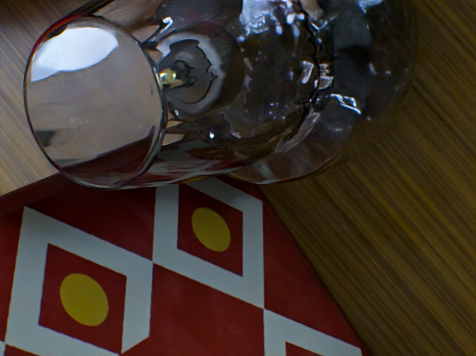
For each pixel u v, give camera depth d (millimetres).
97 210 318
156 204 337
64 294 292
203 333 322
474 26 330
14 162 432
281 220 379
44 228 300
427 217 352
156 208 336
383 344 371
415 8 337
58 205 308
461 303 354
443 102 340
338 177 365
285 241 373
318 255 375
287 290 360
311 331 357
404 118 348
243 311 339
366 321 373
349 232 368
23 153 429
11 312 277
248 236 360
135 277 314
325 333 362
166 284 322
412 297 362
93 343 290
